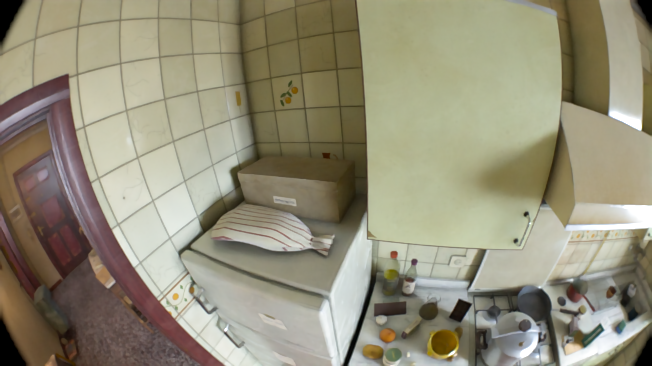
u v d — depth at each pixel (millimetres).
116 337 1204
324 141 942
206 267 597
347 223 770
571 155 311
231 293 588
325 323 485
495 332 548
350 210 843
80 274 1855
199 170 759
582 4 196
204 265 604
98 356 857
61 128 246
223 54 776
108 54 332
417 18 378
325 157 974
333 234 689
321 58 791
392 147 533
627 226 195
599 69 258
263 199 864
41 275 1085
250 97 969
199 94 709
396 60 440
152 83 511
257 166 903
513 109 382
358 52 737
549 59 285
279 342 676
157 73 519
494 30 322
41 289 676
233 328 809
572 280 654
